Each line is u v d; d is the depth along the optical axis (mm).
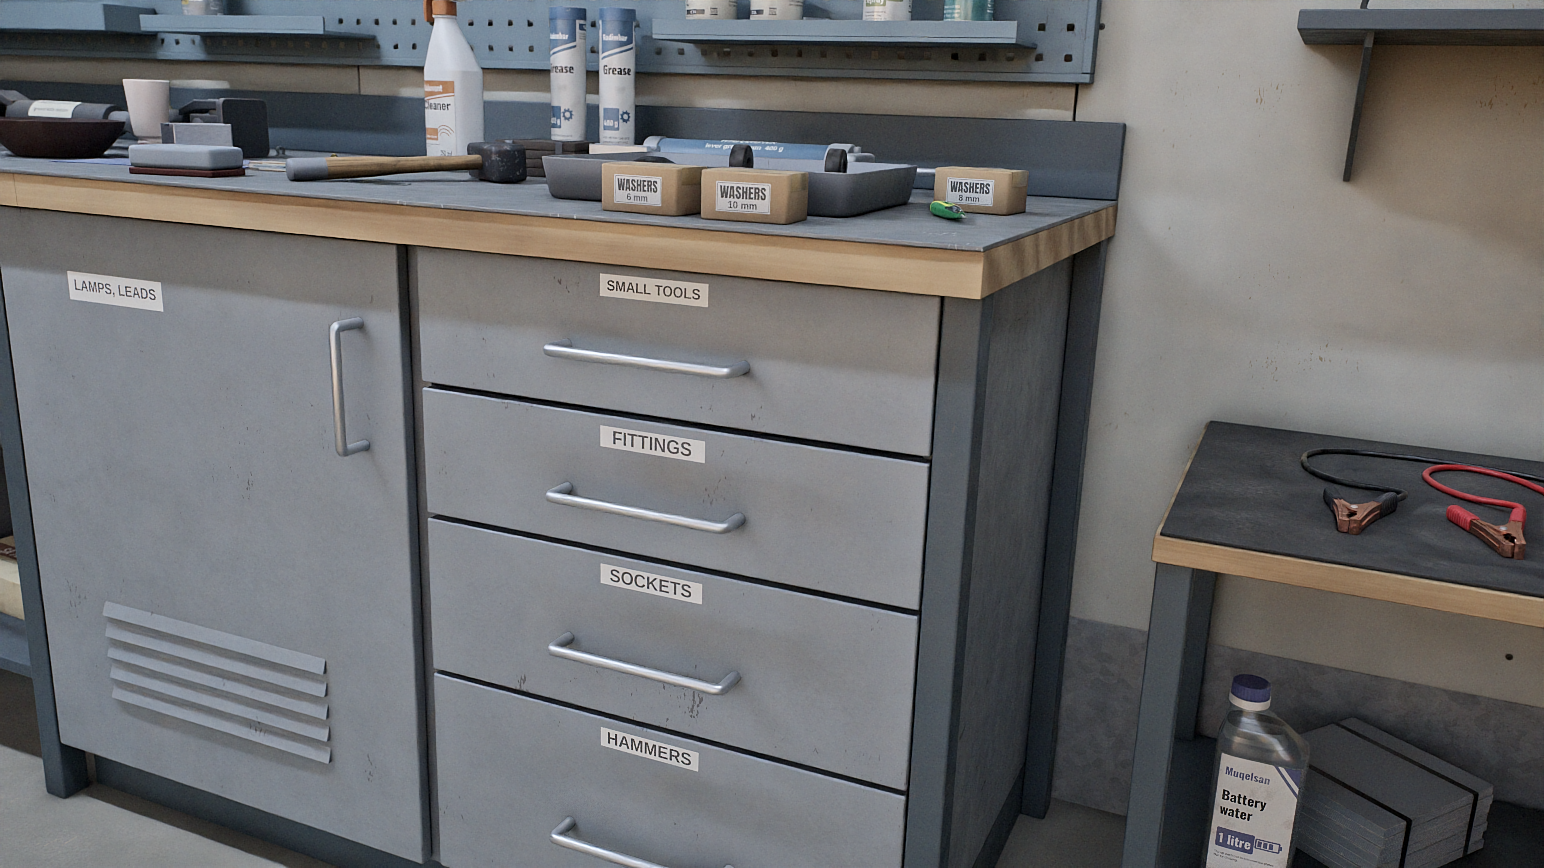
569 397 1260
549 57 1911
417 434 1381
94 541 1622
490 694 1395
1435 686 1611
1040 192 1657
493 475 1323
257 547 1498
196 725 1620
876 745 1201
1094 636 1784
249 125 1886
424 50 2004
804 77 1780
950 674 1151
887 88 1733
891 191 1354
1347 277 1546
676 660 1278
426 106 1745
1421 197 1494
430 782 1494
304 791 1561
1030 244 1182
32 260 1550
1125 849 1280
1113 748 1810
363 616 1450
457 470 1342
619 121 1801
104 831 1704
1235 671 1711
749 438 1185
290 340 1401
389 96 2063
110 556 1615
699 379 1192
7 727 1968
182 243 1437
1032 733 1784
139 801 1778
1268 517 1246
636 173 1194
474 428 1320
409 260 1331
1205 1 1543
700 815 1310
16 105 2050
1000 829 1691
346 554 1439
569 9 1776
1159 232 1626
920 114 1722
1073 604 1789
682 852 1331
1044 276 1458
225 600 1543
